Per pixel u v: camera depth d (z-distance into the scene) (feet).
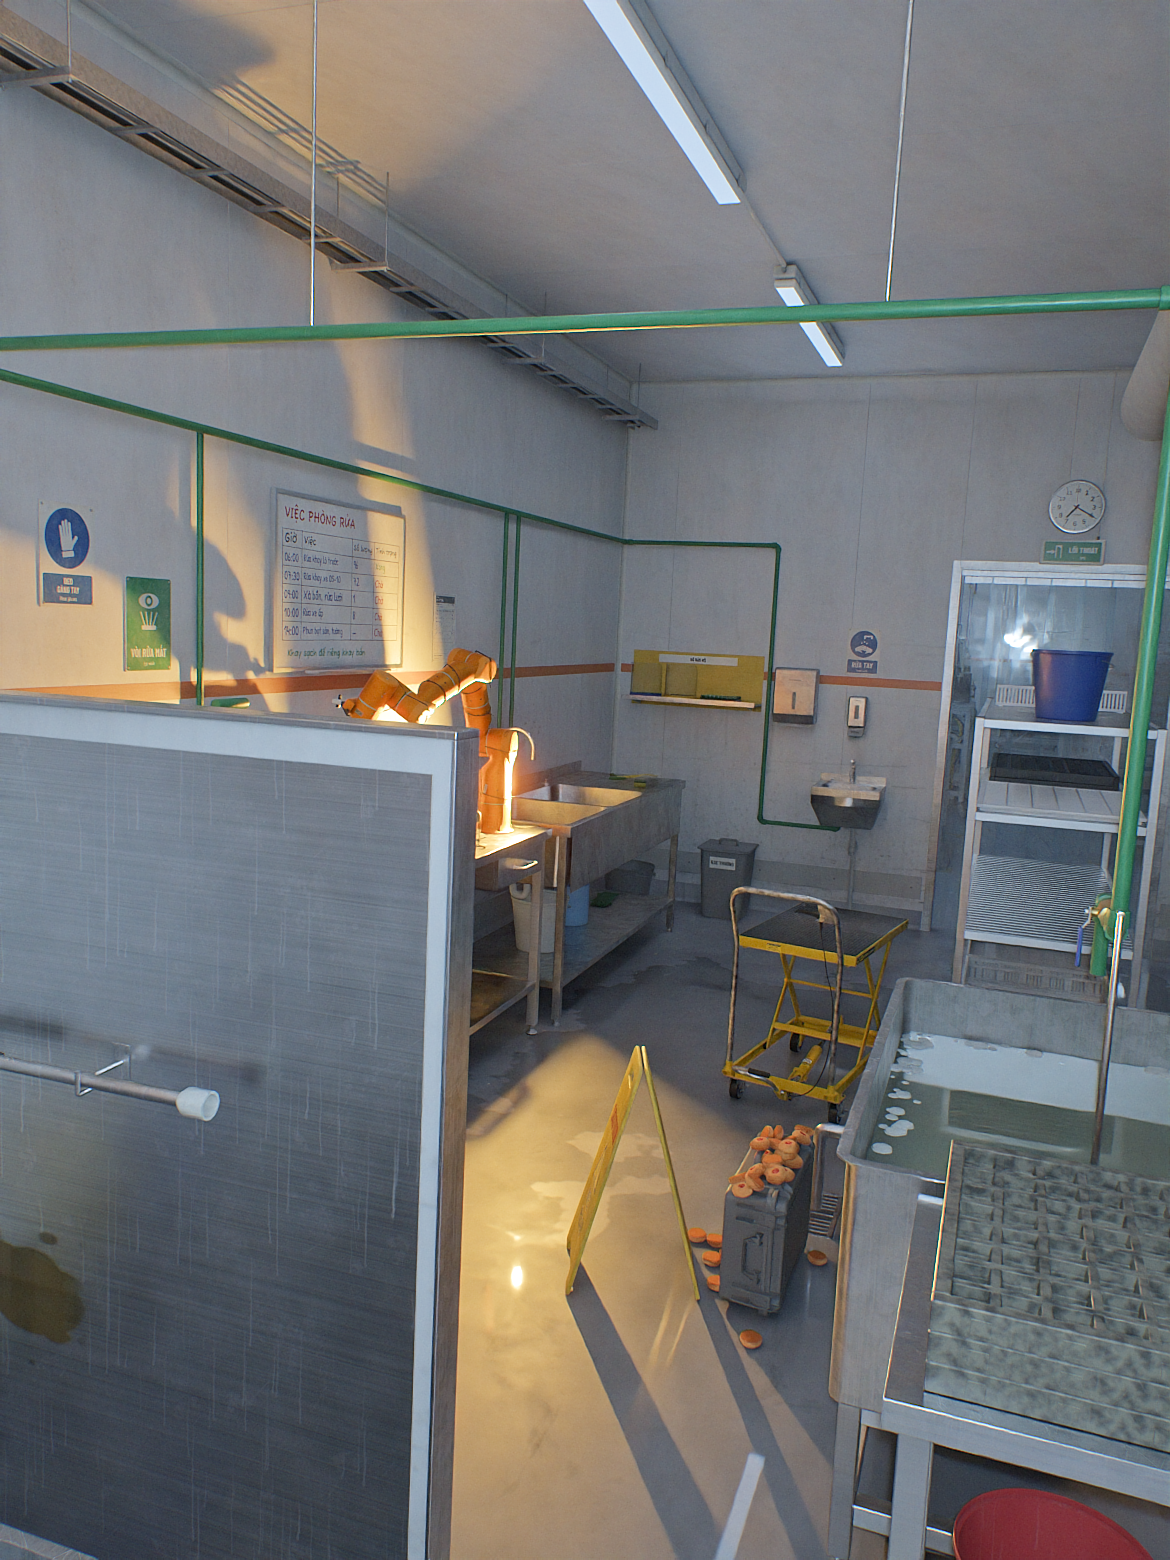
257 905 5.706
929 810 23.691
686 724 25.163
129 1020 6.043
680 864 25.528
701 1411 8.917
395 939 5.472
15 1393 6.592
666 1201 12.130
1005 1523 6.033
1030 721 13.916
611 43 9.833
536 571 20.889
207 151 10.962
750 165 13.045
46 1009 6.218
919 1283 5.668
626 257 16.473
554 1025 17.218
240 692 13.179
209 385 12.246
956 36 10.098
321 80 11.495
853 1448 7.087
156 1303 6.187
